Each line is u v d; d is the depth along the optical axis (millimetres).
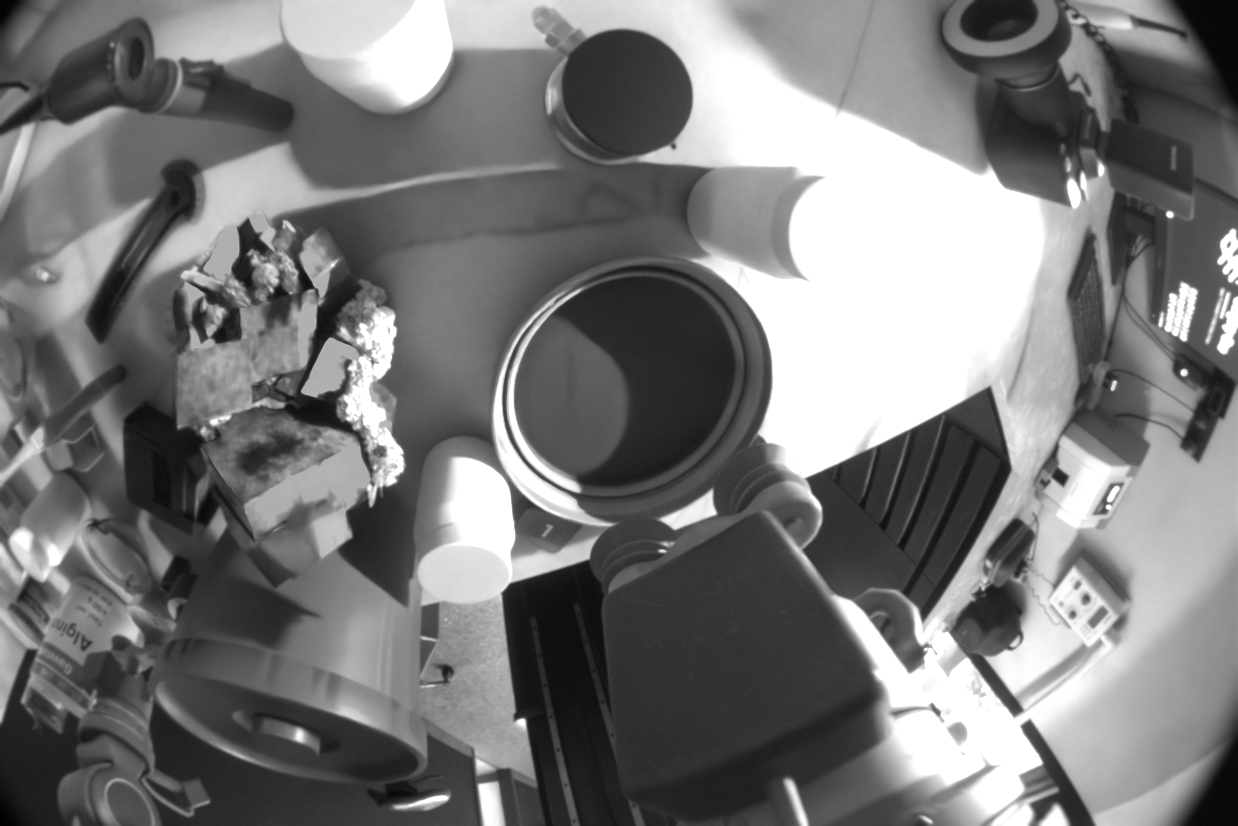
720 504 132
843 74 188
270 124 127
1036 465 652
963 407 687
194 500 199
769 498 110
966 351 352
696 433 302
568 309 233
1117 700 418
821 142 213
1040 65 100
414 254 199
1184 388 311
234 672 103
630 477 308
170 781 128
